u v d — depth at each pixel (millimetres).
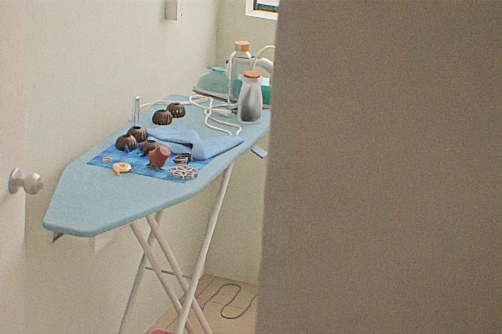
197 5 4826
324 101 1959
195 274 4314
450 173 1928
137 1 4365
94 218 3668
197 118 4402
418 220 1967
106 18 4183
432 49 1882
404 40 1891
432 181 1941
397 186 1962
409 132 1930
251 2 5019
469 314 1985
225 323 5024
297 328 2089
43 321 4160
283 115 1988
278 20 1945
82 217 3669
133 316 4799
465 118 1896
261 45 5002
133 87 4454
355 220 2000
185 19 4749
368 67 1921
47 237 3681
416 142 1931
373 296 2029
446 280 1981
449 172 1928
